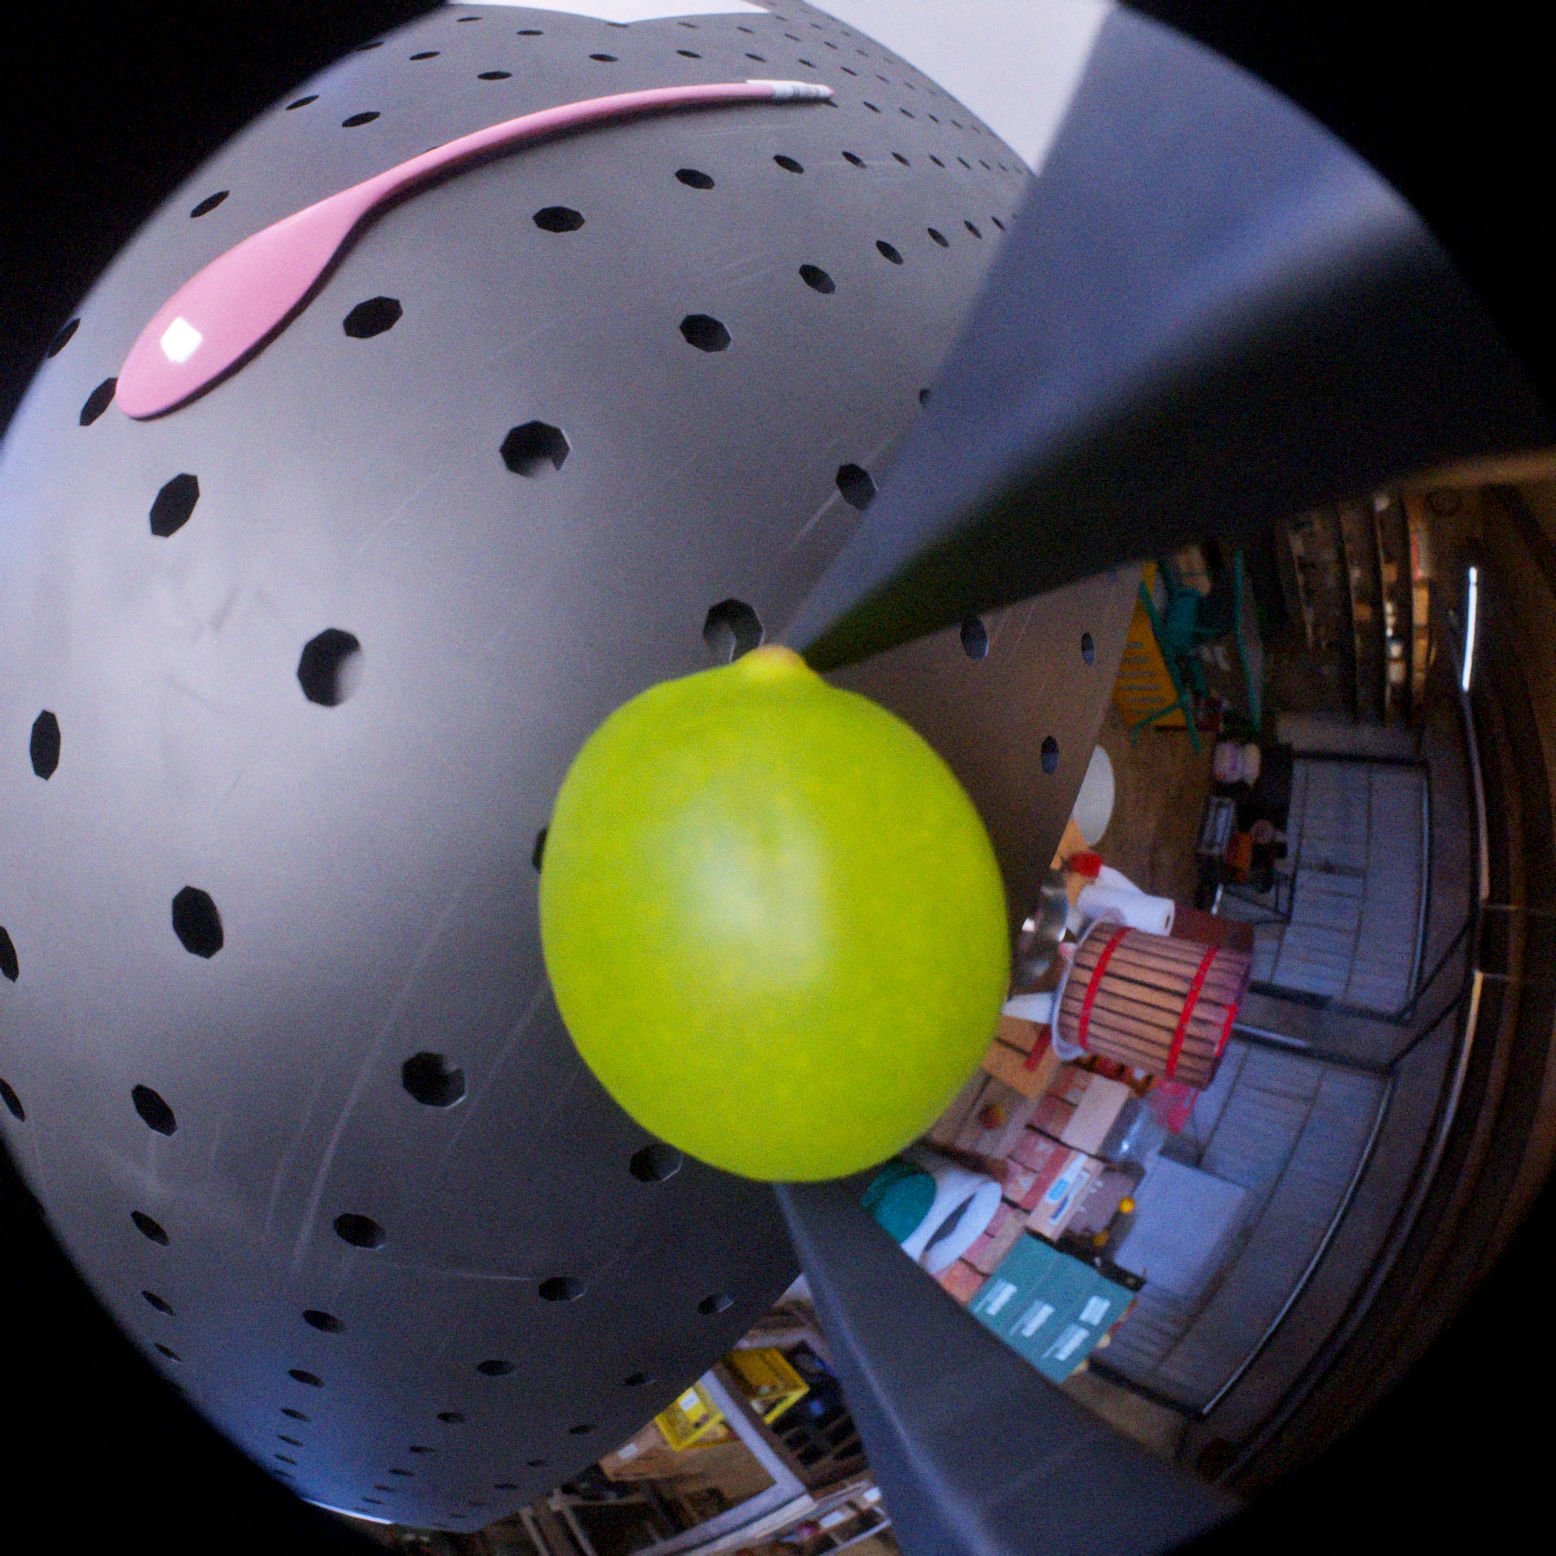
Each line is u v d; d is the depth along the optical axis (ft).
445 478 0.218
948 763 0.431
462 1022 0.245
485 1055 0.252
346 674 0.231
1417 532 5.071
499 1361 0.244
